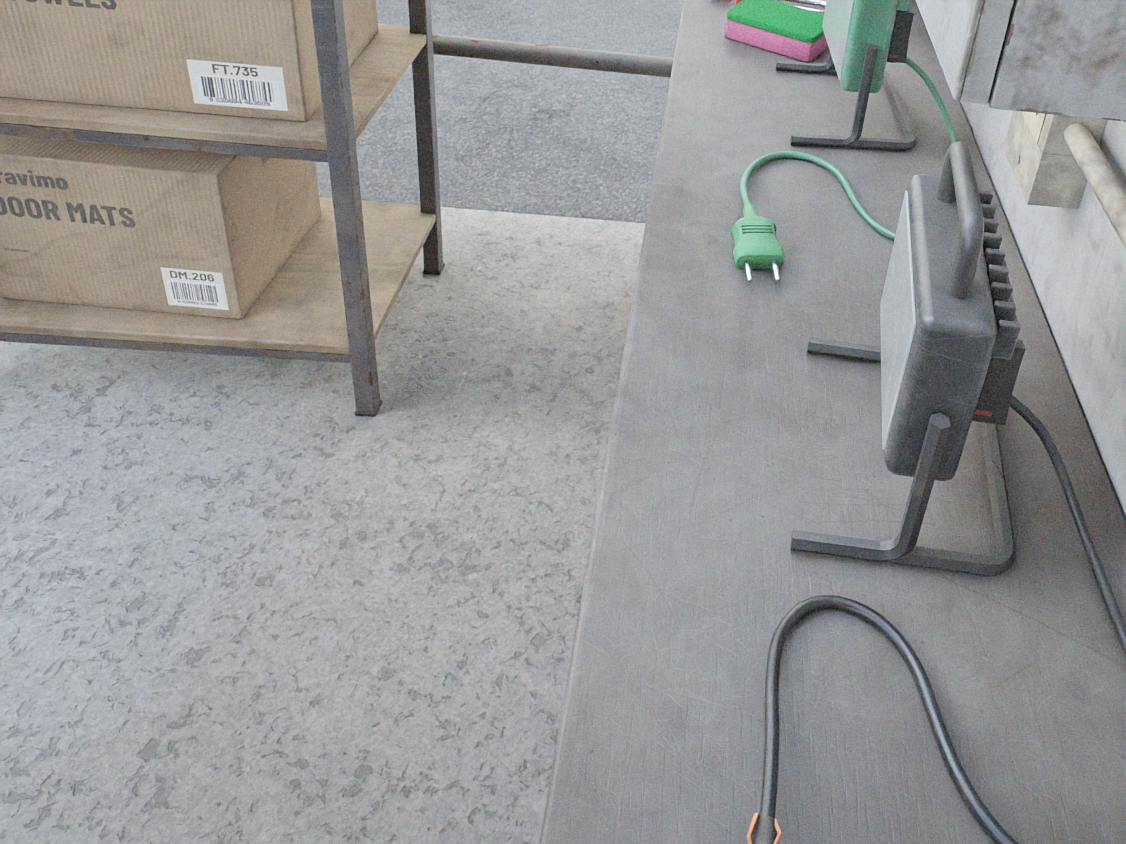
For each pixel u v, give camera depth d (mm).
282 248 1564
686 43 991
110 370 1514
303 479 1391
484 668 1194
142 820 1009
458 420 1523
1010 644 457
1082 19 418
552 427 1537
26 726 1070
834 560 484
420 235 1691
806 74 966
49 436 1395
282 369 1564
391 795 1060
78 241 1383
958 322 429
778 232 723
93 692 1109
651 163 2261
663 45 2831
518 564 1322
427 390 1567
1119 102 439
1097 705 437
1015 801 396
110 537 1274
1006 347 440
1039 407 599
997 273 472
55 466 1354
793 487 519
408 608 1247
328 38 1201
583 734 396
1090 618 475
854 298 667
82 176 1331
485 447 1485
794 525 498
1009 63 426
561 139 2299
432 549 1324
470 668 1191
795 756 400
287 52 1254
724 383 580
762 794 375
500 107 2389
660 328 614
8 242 1381
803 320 640
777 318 638
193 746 1075
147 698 1111
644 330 610
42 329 1393
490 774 1092
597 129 2362
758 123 865
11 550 1241
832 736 409
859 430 562
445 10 2832
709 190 759
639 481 509
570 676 416
